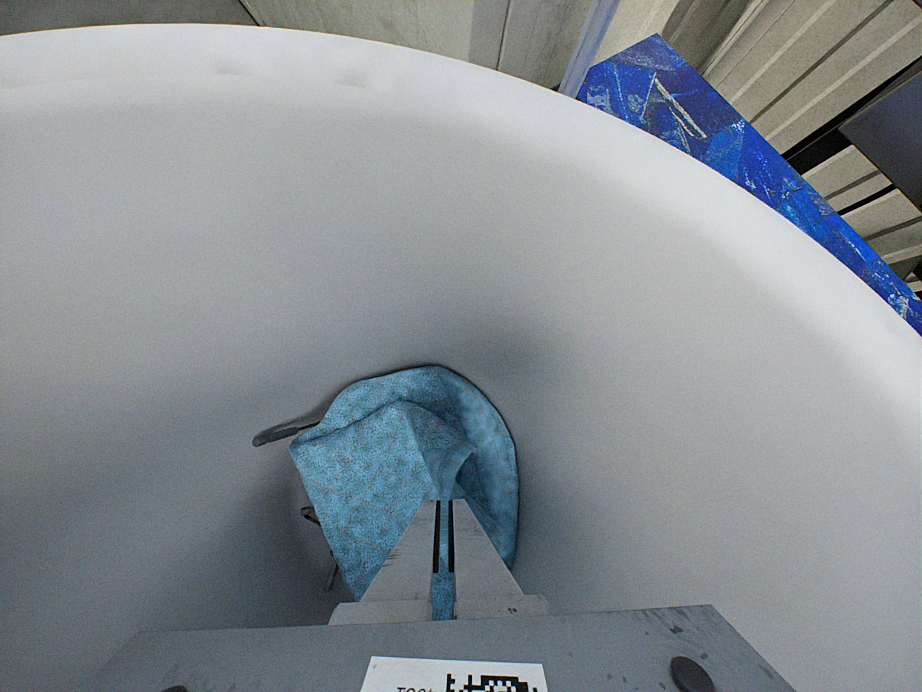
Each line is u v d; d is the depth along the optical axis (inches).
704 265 2.15
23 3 47.40
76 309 3.06
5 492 3.60
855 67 31.27
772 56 35.58
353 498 8.85
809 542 2.70
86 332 3.32
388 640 2.14
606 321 3.27
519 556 9.39
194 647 2.05
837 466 2.31
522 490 10.69
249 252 3.40
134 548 5.40
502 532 7.63
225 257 3.37
